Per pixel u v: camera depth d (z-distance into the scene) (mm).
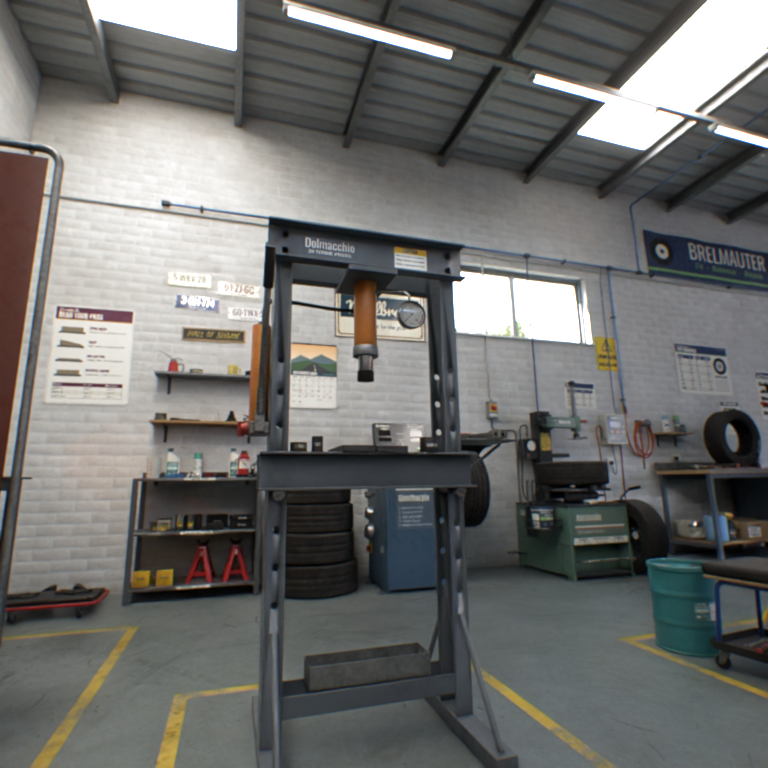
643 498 5191
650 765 1340
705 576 2074
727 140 5131
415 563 3550
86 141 4160
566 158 5399
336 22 3220
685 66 4165
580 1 3585
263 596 1476
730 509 5533
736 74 4248
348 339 4529
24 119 3888
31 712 1703
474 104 4564
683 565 2383
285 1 3114
